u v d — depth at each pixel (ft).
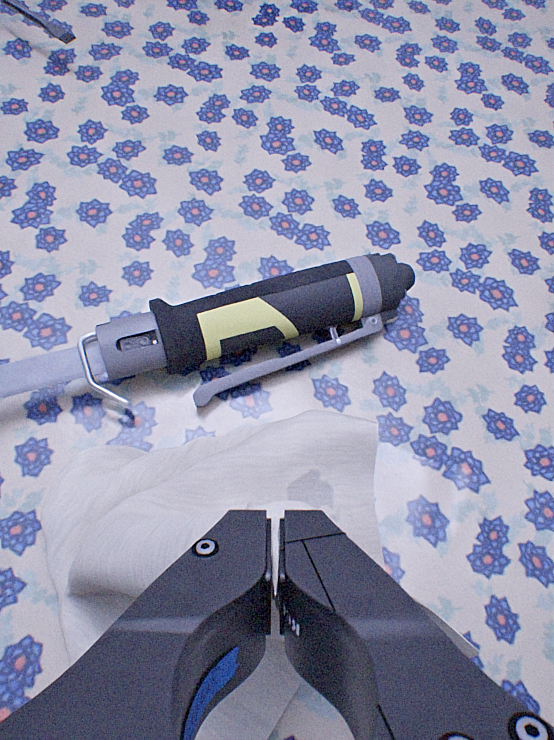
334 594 0.331
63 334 0.896
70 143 1.079
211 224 1.020
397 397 0.895
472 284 1.006
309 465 0.801
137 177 1.056
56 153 1.066
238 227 1.022
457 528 0.809
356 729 0.324
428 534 0.803
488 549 0.800
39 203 1.008
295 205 1.056
